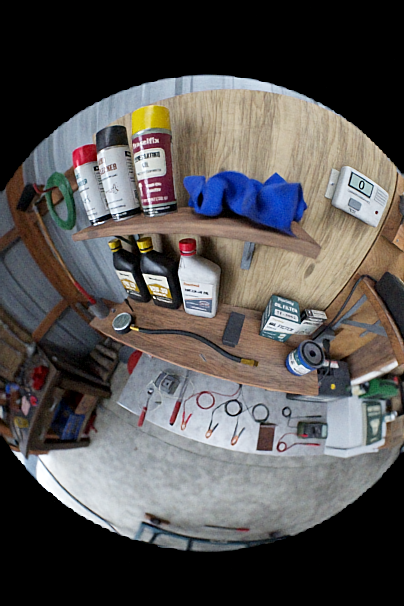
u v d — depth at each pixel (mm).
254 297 407
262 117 77
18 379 406
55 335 875
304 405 503
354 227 160
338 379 398
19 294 483
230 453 886
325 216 177
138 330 375
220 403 545
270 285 355
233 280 383
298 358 262
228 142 133
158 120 71
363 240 165
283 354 343
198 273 298
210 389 588
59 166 171
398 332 105
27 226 377
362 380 381
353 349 421
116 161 123
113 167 128
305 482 550
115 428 962
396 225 81
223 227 148
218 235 158
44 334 755
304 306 365
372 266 188
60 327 926
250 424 477
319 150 89
